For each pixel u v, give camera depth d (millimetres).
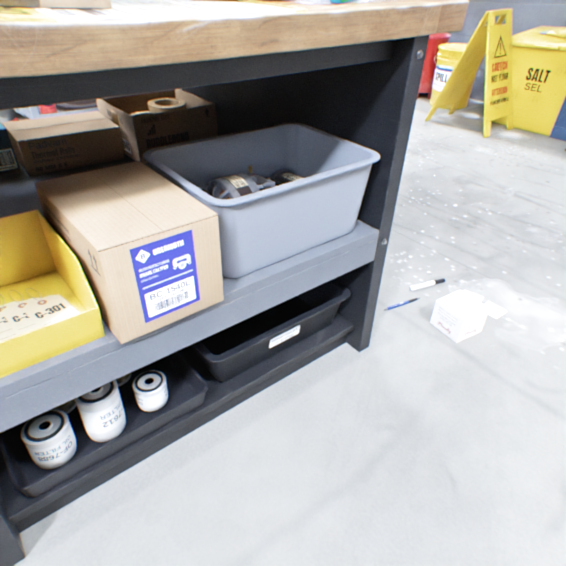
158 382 943
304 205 849
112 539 837
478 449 1006
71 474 835
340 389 1132
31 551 823
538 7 3022
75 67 490
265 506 890
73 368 685
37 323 723
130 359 744
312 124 1070
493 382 1167
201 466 955
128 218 674
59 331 650
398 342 1278
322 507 891
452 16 814
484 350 1261
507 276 1562
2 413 649
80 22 477
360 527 863
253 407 1080
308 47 657
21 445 895
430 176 2274
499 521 881
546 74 2699
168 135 1302
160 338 763
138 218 675
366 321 1179
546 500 919
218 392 1012
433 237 1773
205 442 1001
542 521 886
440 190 2137
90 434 884
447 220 1891
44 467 842
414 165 2392
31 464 863
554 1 2955
